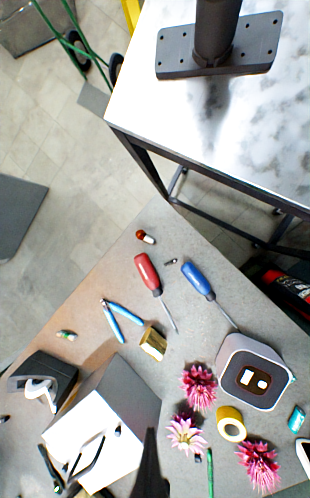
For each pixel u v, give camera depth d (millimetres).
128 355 308
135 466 237
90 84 1119
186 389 258
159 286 261
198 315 267
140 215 269
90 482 263
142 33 224
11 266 1493
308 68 188
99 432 245
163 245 266
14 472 437
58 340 344
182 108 224
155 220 264
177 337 280
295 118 197
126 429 233
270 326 244
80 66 1052
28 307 1507
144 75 230
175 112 227
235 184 247
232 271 246
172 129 230
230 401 272
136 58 230
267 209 967
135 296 289
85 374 338
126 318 299
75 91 1150
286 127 200
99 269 300
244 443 266
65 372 324
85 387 288
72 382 323
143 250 275
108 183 1177
